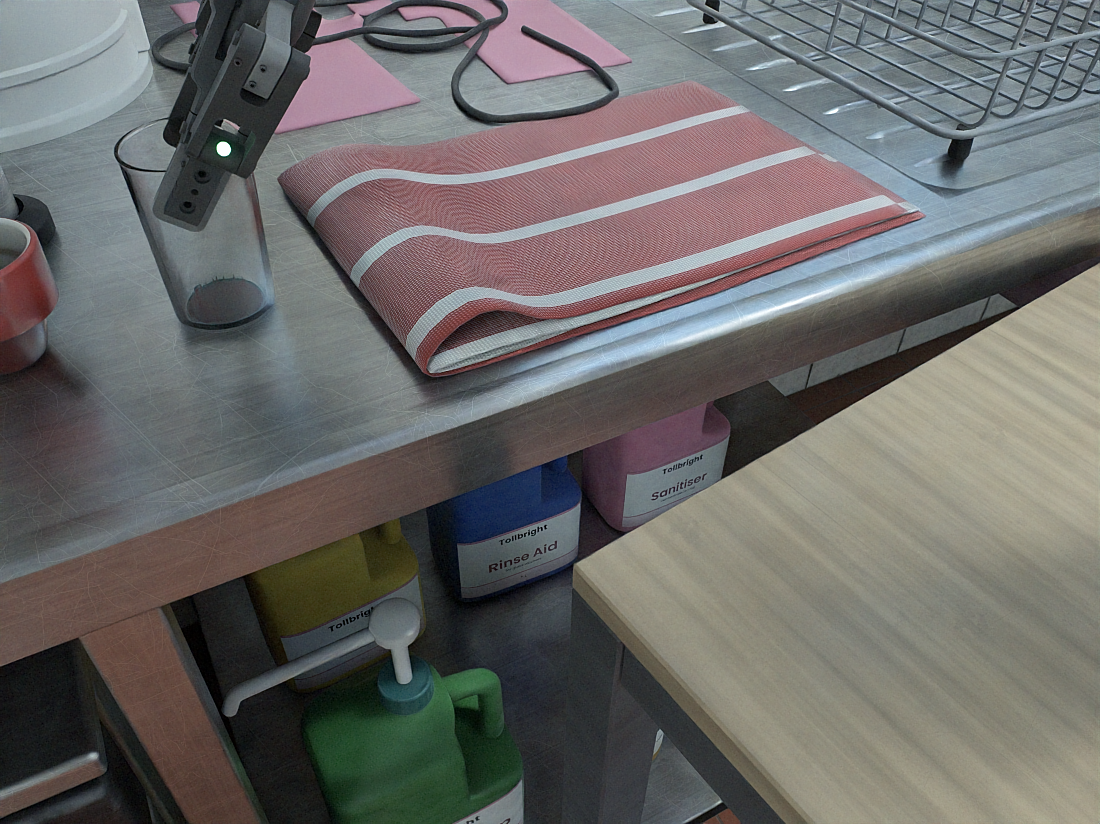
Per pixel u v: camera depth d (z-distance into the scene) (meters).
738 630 0.362
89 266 0.482
